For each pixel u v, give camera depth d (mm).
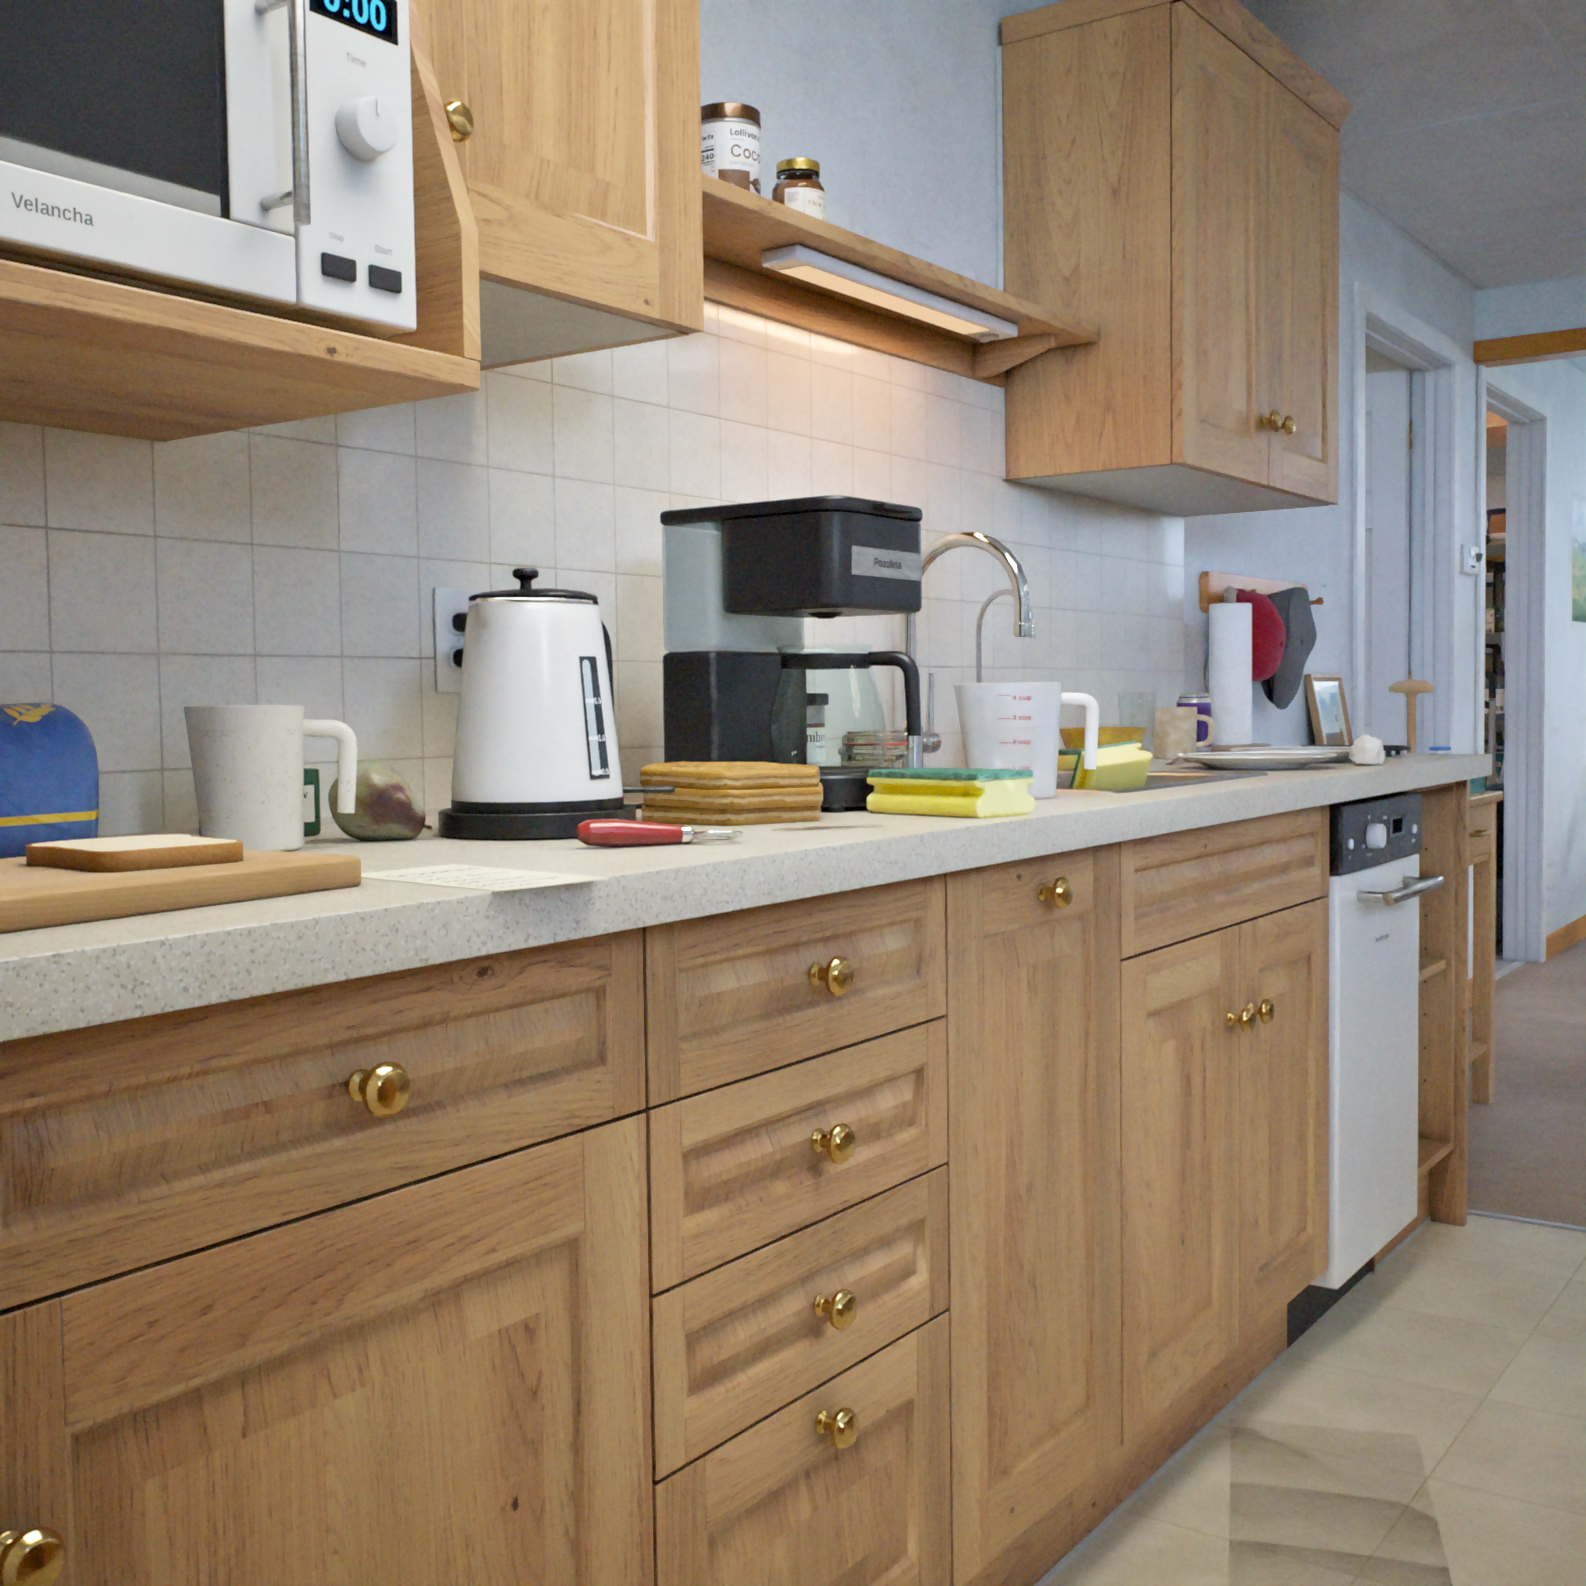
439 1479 1120
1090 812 1812
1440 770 2951
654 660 2178
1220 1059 2240
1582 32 3377
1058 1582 1996
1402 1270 3057
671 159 1681
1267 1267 2407
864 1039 1532
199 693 1628
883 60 2612
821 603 1793
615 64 1613
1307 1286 2770
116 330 1120
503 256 1496
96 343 1159
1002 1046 1750
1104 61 2784
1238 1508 2172
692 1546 1339
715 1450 1363
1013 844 1671
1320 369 3302
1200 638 3689
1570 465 6816
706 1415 1351
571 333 1724
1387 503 5411
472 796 1522
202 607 1629
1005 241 2902
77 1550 915
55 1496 895
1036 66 2854
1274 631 3665
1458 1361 2638
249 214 1184
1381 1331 2767
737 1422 1385
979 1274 1714
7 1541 869
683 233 1698
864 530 1815
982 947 1707
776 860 1346
